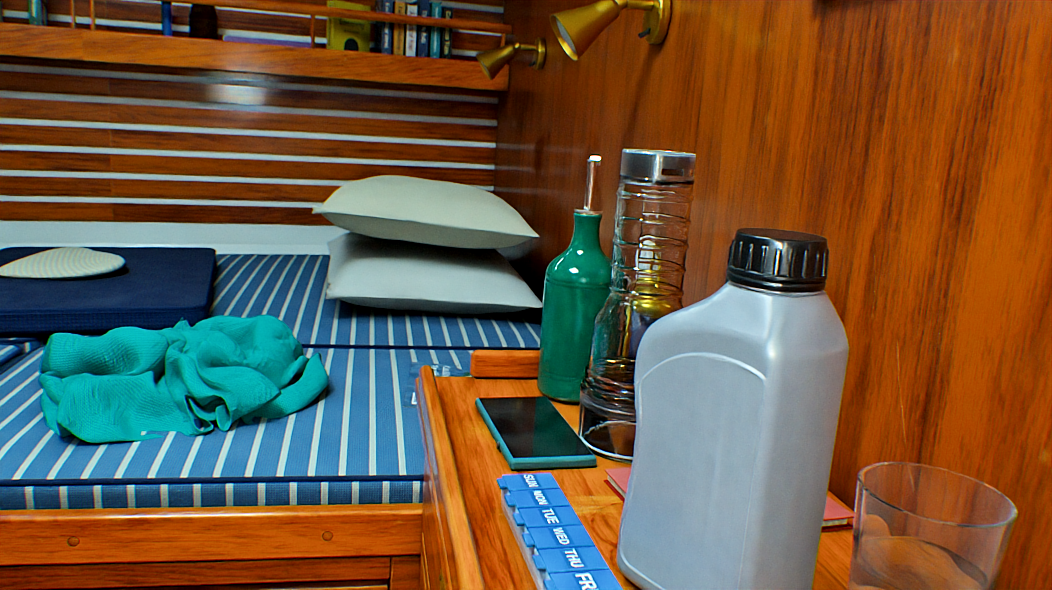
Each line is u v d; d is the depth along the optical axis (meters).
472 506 0.584
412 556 0.935
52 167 2.091
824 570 0.527
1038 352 0.456
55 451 0.927
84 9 2.041
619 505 0.600
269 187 2.280
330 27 2.128
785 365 0.396
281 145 2.266
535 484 0.569
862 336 0.621
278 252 2.325
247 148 2.240
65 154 2.095
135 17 2.084
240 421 1.038
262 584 0.923
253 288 1.779
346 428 1.041
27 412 1.034
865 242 0.620
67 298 1.420
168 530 0.873
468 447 0.688
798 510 0.426
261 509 0.896
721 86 0.883
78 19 2.046
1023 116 0.470
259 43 2.059
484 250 1.796
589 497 0.610
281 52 2.045
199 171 2.213
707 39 0.923
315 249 2.359
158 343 1.048
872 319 0.609
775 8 0.767
